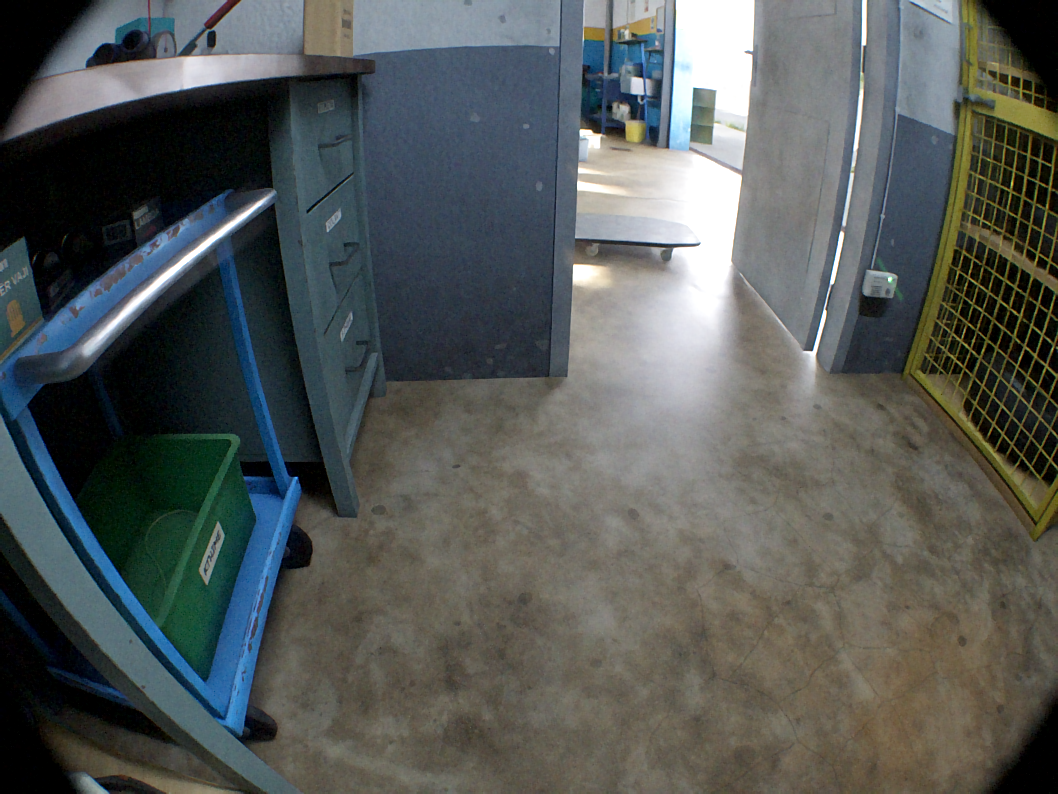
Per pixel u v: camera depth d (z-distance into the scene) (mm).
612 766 673
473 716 745
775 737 687
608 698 776
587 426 1376
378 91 1082
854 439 1342
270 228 781
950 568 934
